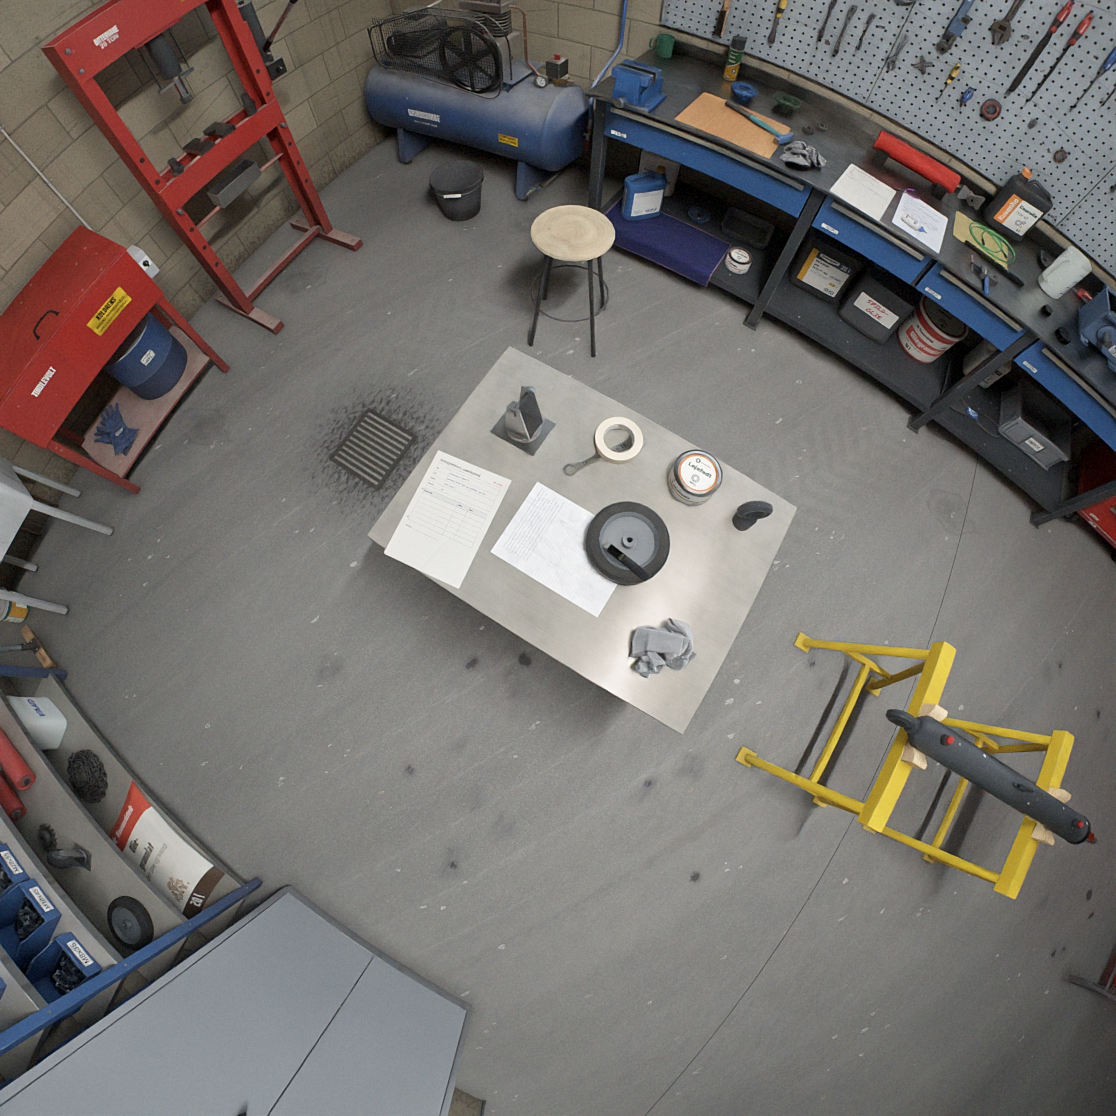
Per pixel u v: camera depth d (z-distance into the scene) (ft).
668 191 7.502
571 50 6.364
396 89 6.924
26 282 4.566
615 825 5.665
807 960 5.059
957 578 6.470
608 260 7.915
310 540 6.608
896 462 6.966
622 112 5.201
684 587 3.876
